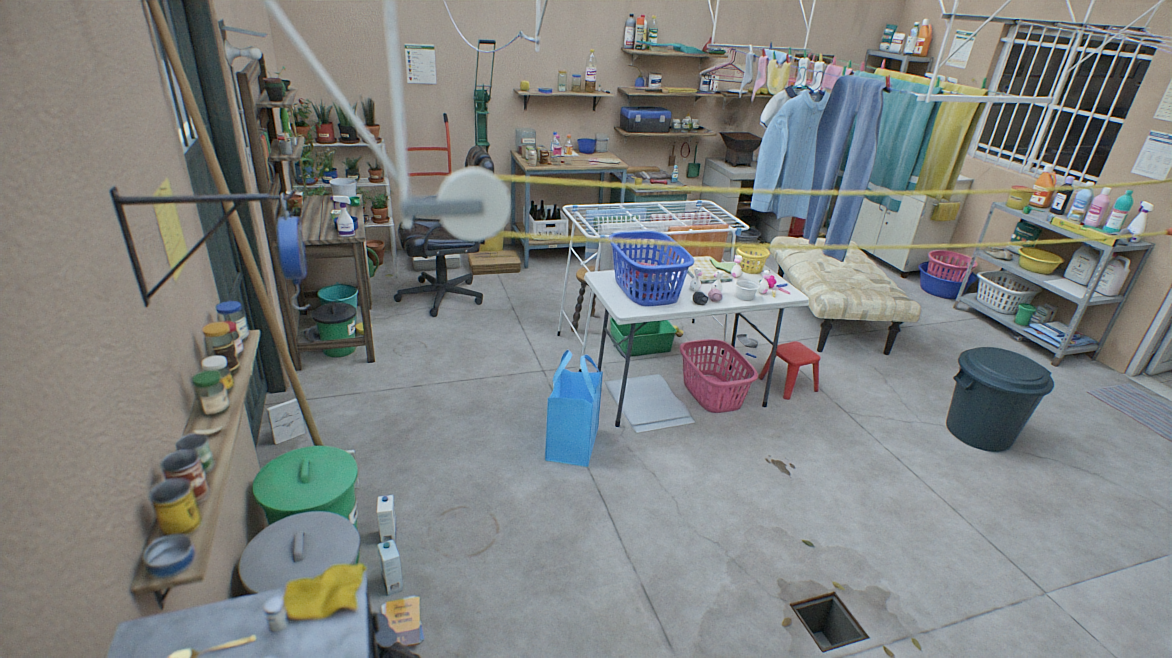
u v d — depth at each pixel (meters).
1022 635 2.598
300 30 4.585
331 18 4.612
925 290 5.594
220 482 1.606
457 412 3.611
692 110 5.848
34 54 1.173
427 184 5.385
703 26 5.517
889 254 5.909
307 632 1.270
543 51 5.187
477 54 4.792
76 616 1.111
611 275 3.590
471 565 2.698
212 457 1.648
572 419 3.193
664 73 5.600
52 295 1.143
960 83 5.560
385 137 5.104
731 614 2.581
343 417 3.499
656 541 2.887
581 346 4.352
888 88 3.376
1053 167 4.895
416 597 2.516
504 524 2.910
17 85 1.103
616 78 5.483
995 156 5.398
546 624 2.480
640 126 5.504
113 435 1.327
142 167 1.665
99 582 1.204
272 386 3.623
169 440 1.649
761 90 5.810
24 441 1.010
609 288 3.438
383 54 4.826
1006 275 5.241
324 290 4.346
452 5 4.822
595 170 5.211
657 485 3.208
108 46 1.526
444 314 4.608
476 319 4.577
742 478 3.300
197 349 1.974
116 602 1.265
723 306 3.347
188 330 1.904
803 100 3.890
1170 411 4.170
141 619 1.270
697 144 5.995
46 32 1.228
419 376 3.897
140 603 1.374
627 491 3.154
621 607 2.572
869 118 3.506
